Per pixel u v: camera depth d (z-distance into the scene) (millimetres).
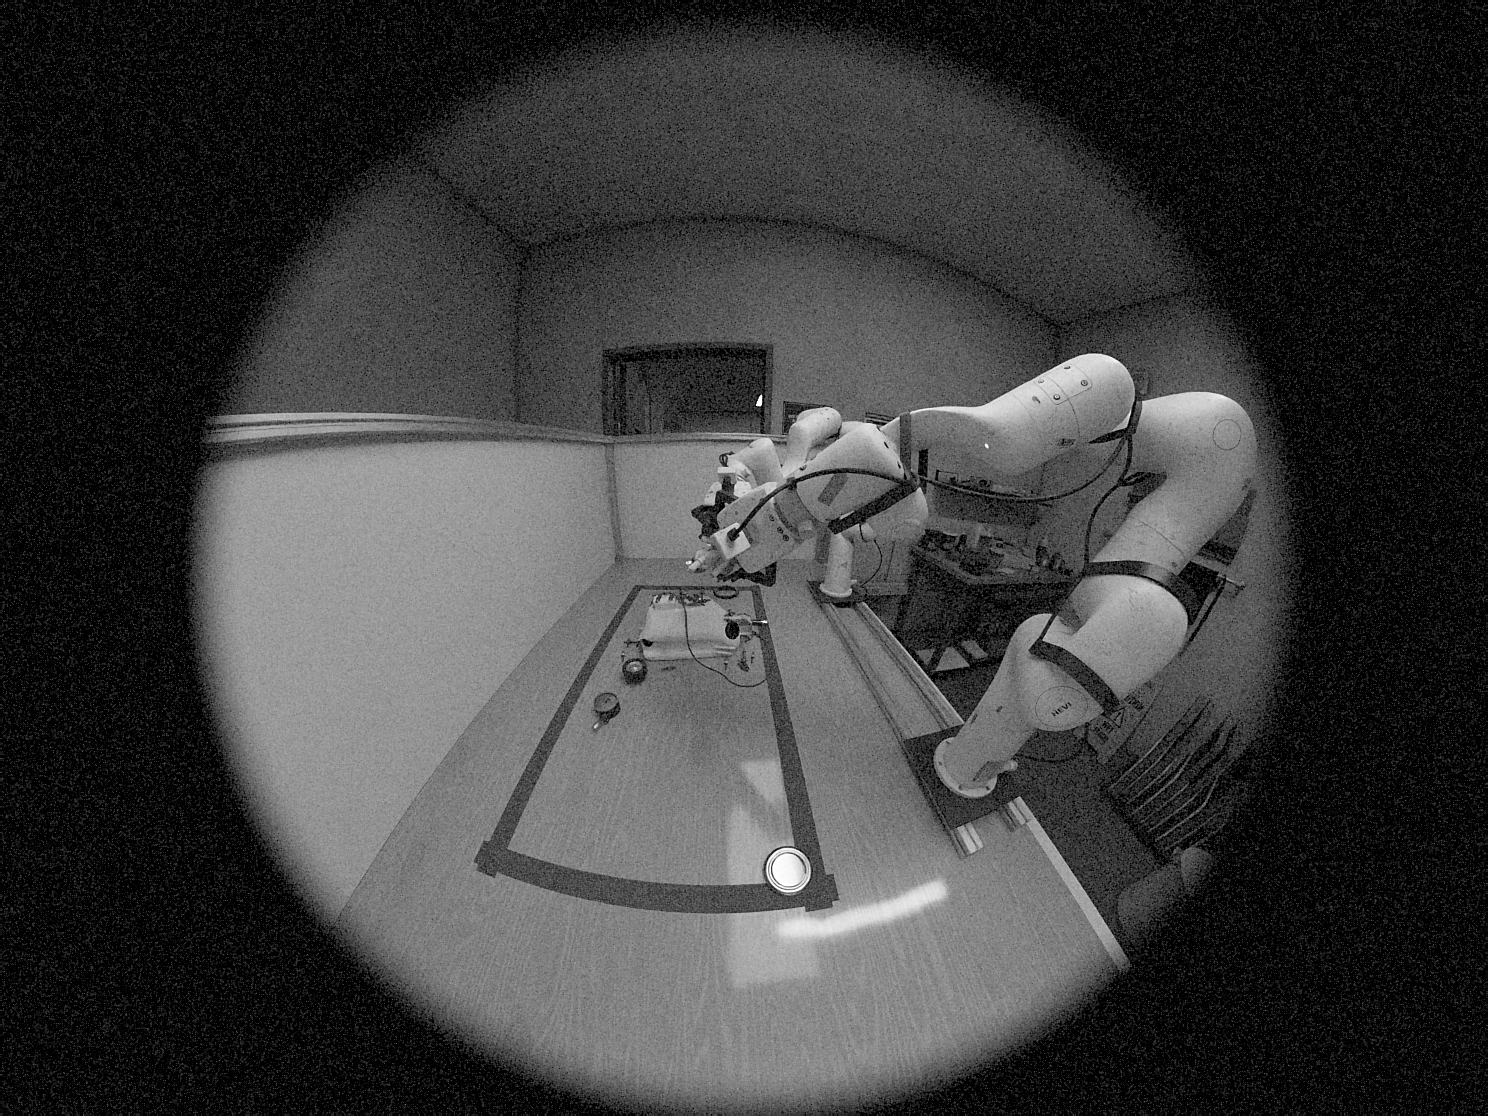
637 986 109
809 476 252
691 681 611
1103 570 154
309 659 115
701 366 3727
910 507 259
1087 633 145
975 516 1710
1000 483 1608
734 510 359
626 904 197
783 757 434
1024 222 463
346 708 153
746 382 4612
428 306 522
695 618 643
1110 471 980
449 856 169
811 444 671
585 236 904
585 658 650
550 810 292
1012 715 247
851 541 917
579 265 988
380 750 187
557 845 247
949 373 1318
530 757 369
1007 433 180
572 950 129
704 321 1214
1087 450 188
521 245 823
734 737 474
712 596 1015
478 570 468
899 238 914
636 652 695
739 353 1351
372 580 224
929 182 489
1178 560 94
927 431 273
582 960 121
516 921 136
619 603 934
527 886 181
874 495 251
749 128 387
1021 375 1271
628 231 927
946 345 1243
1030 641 228
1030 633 238
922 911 174
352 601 189
